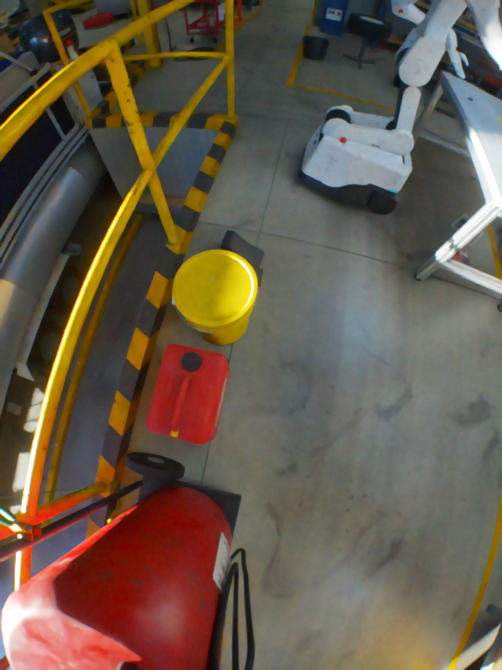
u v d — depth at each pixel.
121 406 1.113
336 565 1.016
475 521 1.056
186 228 1.382
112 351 2.444
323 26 2.646
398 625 0.894
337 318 1.366
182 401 0.890
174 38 2.533
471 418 1.225
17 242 1.695
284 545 1.047
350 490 1.125
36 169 1.566
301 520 1.083
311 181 1.534
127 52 2.407
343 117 1.215
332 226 1.536
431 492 1.115
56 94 0.374
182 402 0.890
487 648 0.765
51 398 0.635
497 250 1.573
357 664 0.823
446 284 1.457
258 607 0.947
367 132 1.205
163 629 0.261
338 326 1.353
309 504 1.106
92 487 0.907
